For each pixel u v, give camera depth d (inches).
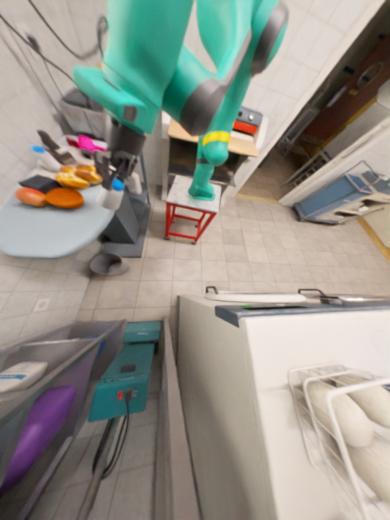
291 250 76.41
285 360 8.90
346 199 67.81
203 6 9.15
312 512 6.20
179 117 10.28
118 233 43.88
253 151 43.44
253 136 47.77
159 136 52.36
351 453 6.45
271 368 8.51
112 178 11.80
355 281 76.53
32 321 27.39
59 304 34.18
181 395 29.99
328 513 6.29
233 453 9.41
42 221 19.16
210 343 15.46
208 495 12.36
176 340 41.14
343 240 92.39
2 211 18.57
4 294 22.07
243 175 70.40
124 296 47.06
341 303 15.44
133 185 49.44
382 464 5.87
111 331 31.91
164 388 32.09
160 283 51.83
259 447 7.34
